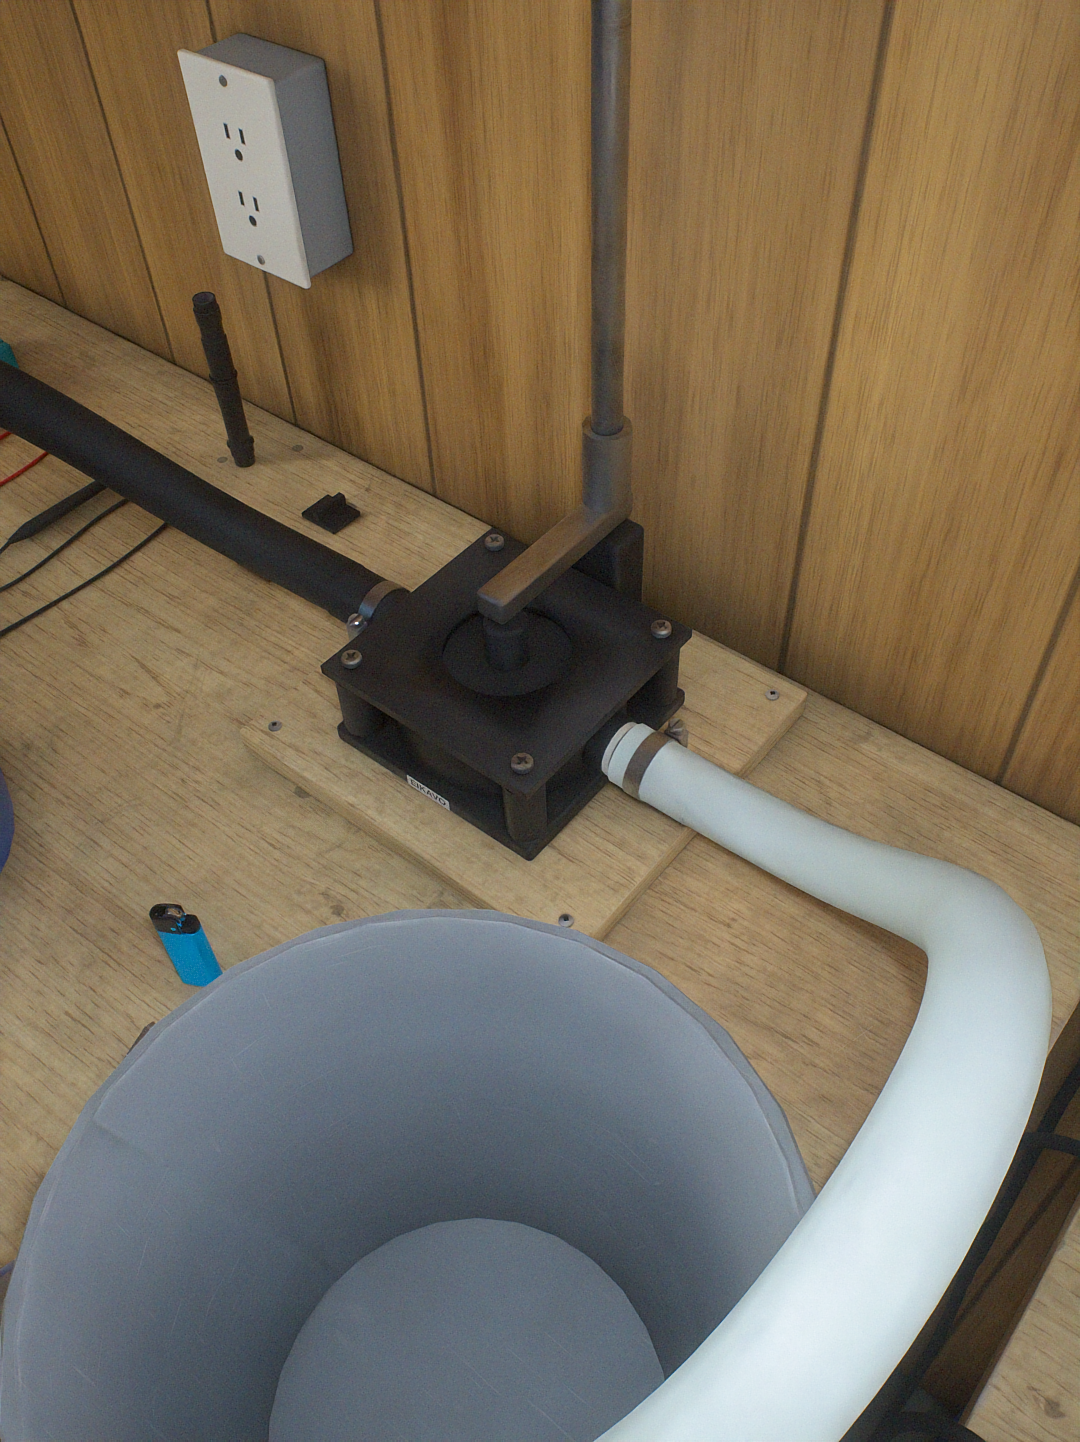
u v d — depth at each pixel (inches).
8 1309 13.23
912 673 26.92
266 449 35.94
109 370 38.91
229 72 26.54
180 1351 16.60
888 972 24.19
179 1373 16.46
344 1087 18.02
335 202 29.06
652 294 25.14
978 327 21.03
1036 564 23.18
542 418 29.61
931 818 26.56
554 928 16.08
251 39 27.78
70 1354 13.81
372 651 26.12
